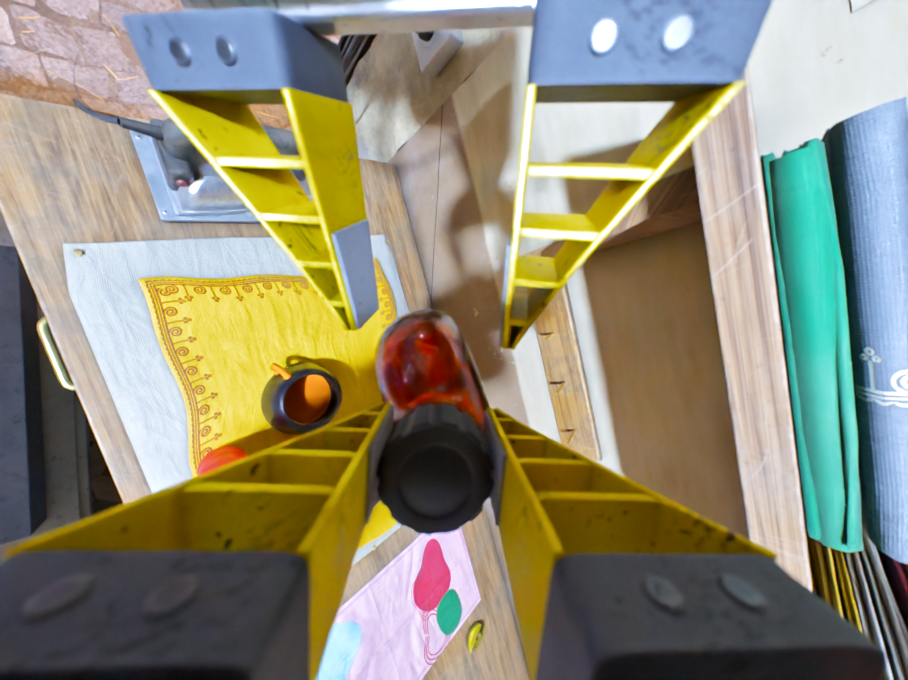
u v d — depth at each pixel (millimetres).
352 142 86
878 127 118
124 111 968
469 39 486
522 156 61
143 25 61
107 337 362
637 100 69
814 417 146
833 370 138
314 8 61
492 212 541
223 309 438
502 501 74
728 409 373
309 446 74
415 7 58
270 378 456
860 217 126
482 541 775
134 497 371
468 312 651
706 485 412
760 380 143
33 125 342
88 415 352
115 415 366
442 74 544
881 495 140
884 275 124
